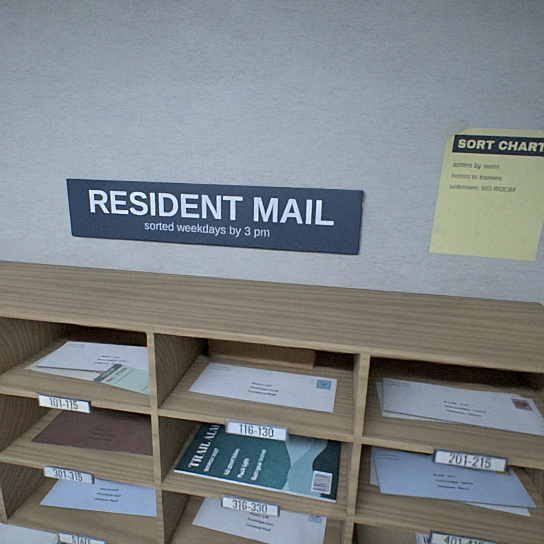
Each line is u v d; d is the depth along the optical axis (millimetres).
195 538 756
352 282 824
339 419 643
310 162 780
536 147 705
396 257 796
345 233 790
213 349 819
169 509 738
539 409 684
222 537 760
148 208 849
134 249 891
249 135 787
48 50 815
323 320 655
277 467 730
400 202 769
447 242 770
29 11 802
